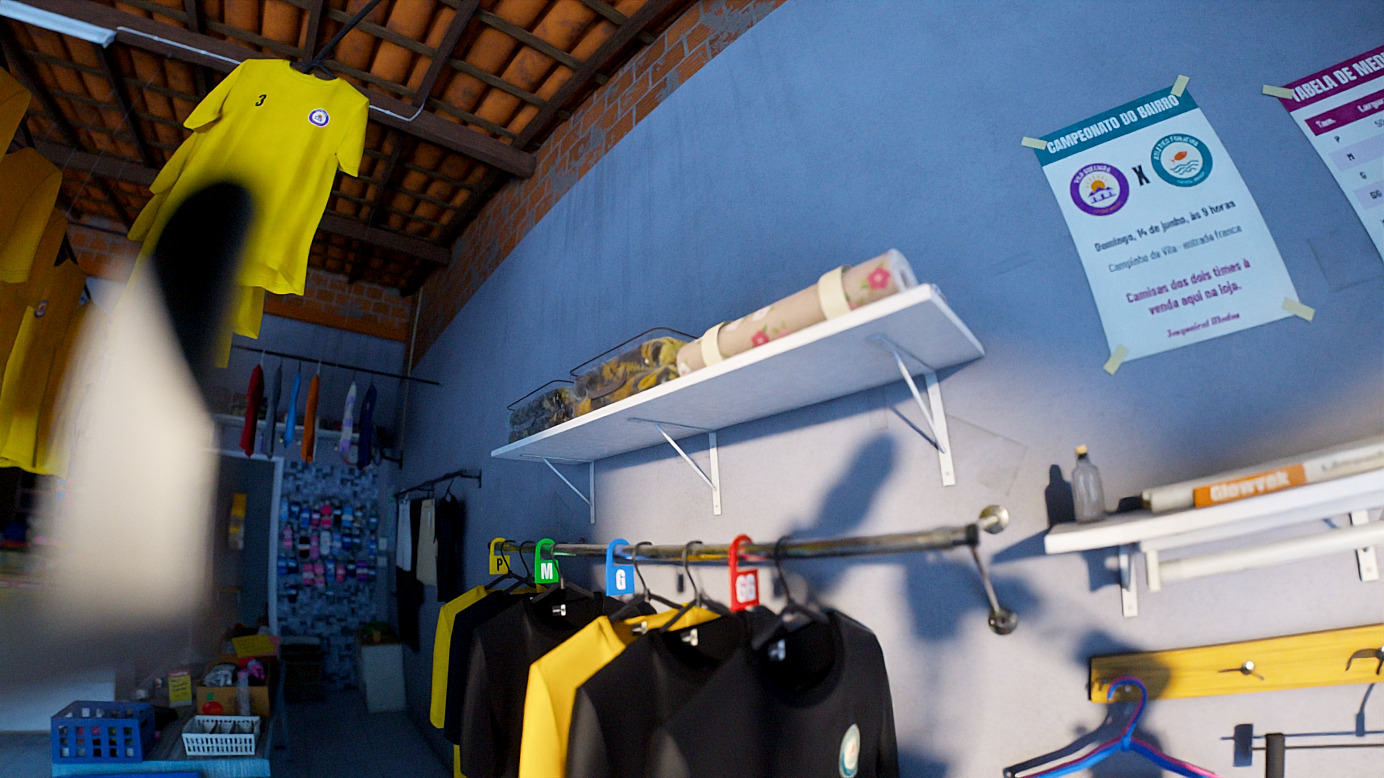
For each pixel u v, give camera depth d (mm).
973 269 712
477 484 2218
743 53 1254
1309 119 290
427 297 4034
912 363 688
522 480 1829
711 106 1324
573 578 1452
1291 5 278
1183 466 434
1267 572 320
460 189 2919
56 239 619
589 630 657
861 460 823
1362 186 247
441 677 924
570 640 635
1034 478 596
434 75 1757
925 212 789
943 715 609
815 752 472
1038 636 539
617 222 1604
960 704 595
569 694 590
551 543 1033
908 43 837
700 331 1197
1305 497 225
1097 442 533
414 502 3023
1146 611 433
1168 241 469
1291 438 323
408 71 1872
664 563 1155
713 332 781
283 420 3343
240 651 1655
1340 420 275
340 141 948
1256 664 296
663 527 1180
